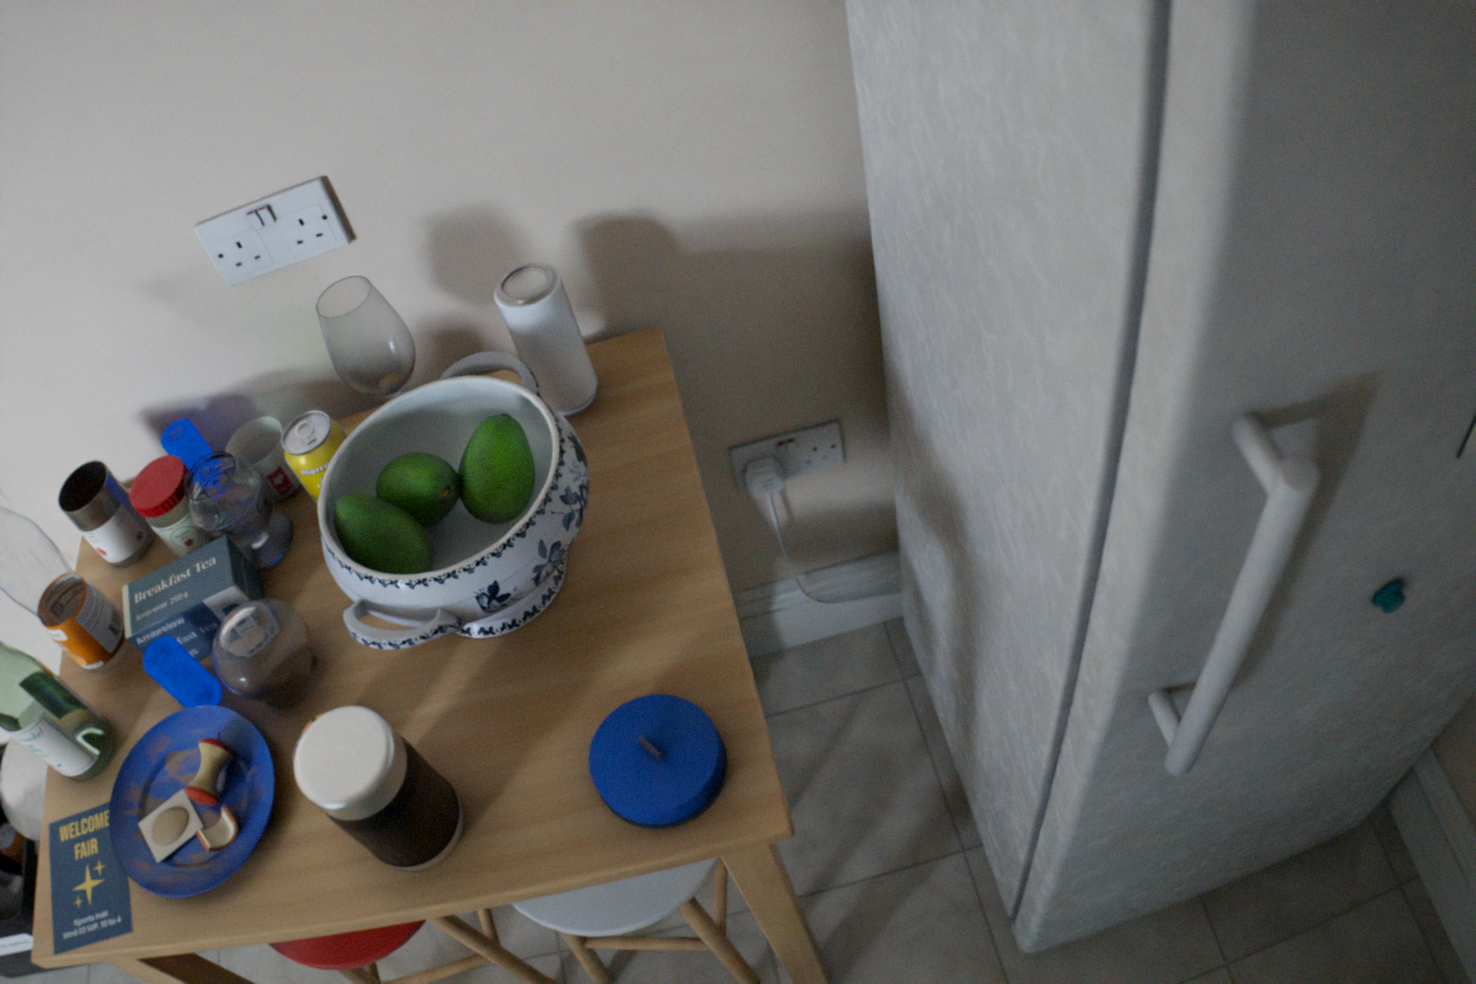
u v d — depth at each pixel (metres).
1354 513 0.619
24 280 0.963
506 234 1.090
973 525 1.023
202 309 1.061
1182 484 0.544
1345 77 0.358
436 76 0.935
